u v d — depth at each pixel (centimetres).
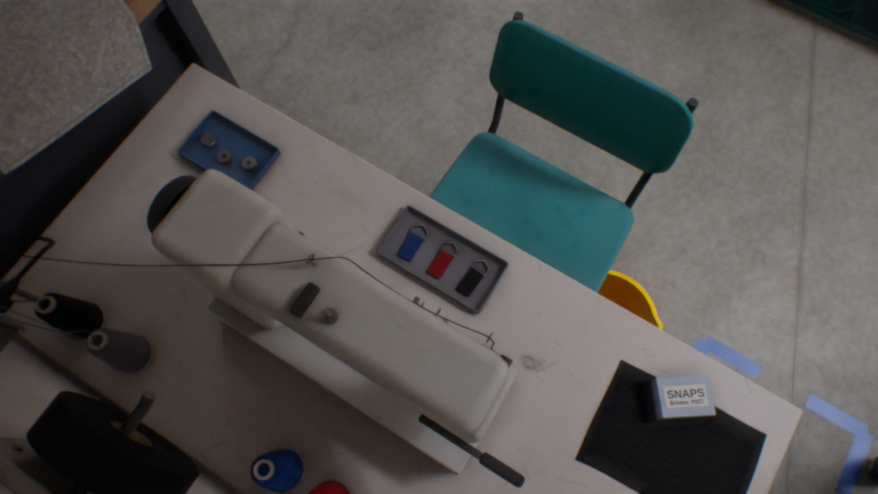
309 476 97.3
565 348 103.4
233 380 102.0
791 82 207.2
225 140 115.6
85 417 53.7
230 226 75.6
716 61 210.0
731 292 184.7
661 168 129.1
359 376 94.7
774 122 202.5
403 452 98.4
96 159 132.9
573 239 142.2
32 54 104.9
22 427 68.2
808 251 188.6
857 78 207.6
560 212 144.3
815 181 195.9
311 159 114.6
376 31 214.5
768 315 182.5
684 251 188.8
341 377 94.7
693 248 189.1
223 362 103.0
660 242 189.8
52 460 51.0
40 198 125.3
